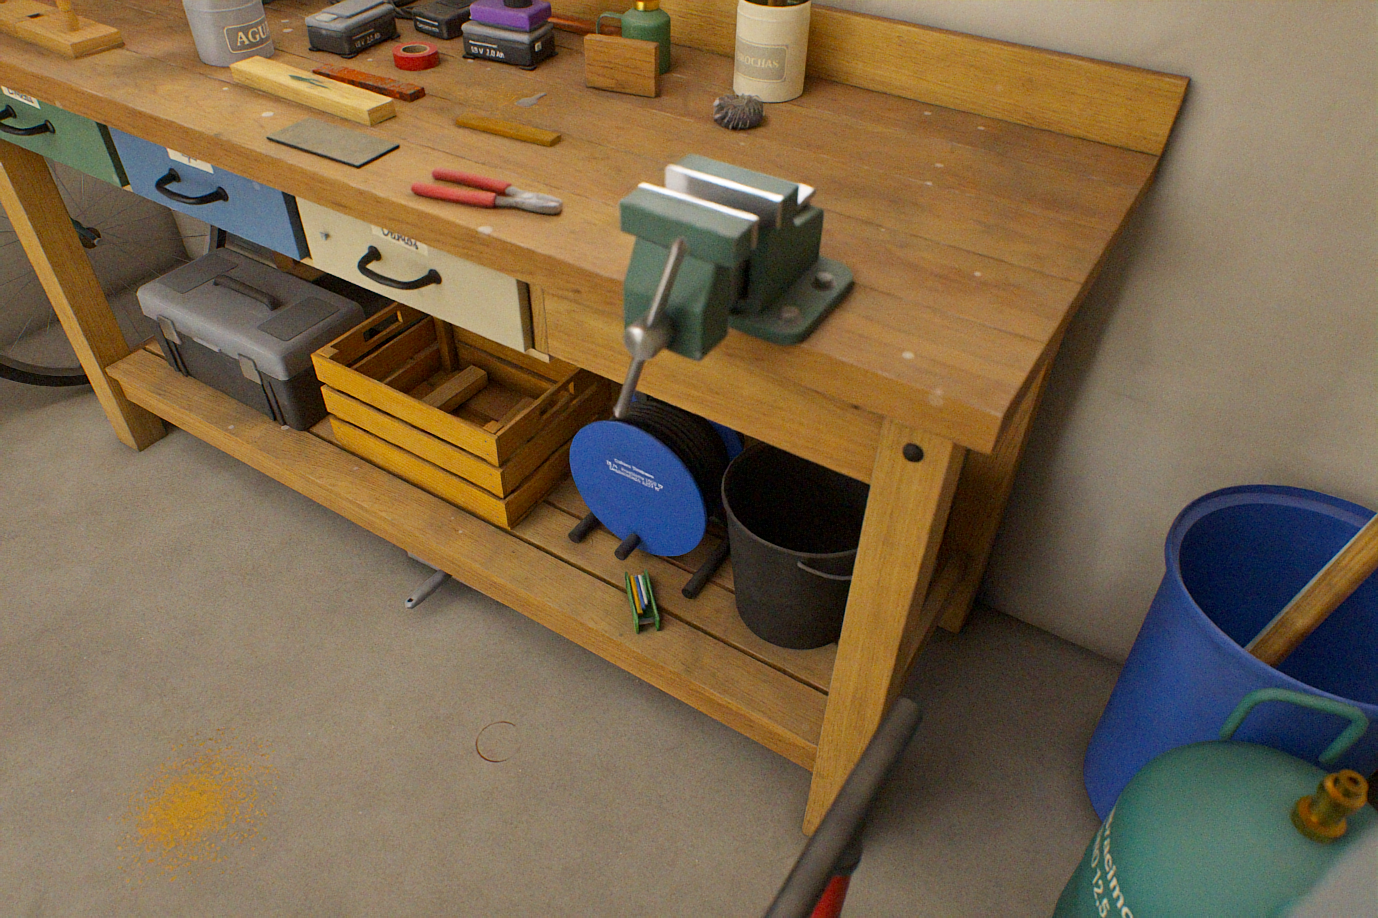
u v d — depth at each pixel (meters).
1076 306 0.973
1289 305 1.210
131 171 1.394
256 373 1.712
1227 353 1.285
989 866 1.409
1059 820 1.465
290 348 1.677
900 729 0.838
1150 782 1.040
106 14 1.499
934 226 1.032
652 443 1.362
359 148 1.141
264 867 1.390
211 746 1.534
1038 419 1.497
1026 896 1.377
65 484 1.978
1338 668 1.356
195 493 1.965
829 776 1.312
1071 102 1.191
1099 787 1.450
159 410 1.923
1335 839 0.916
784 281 0.884
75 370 2.150
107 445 2.071
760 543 1.263
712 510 1.462
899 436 0.912
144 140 1.328
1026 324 0.893
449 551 1.563
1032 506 1.597
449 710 1.591
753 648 1.426
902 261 0.976
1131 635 1.638
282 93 1.259
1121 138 1.183
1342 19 1.025
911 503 0.951
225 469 2.020
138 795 1.470
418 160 1.131
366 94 1.221
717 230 0.741
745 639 1.438
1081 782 1.513
